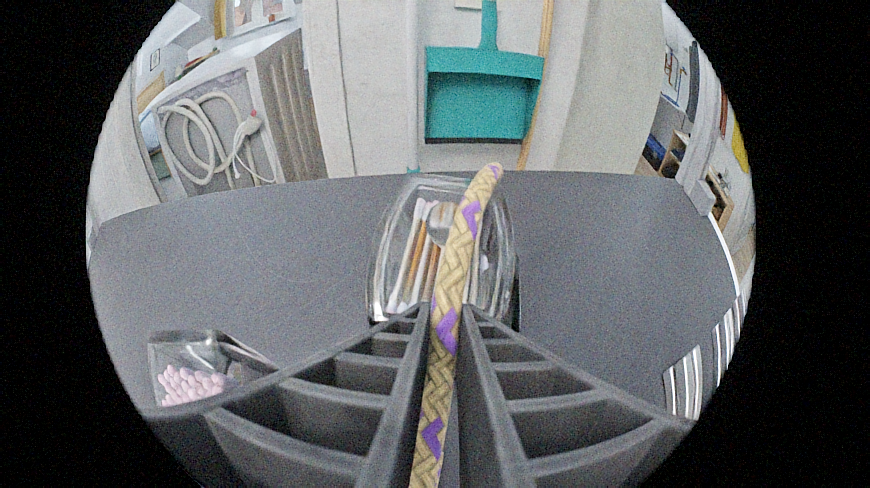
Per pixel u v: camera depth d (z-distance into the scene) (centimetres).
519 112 59.5
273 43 87.5
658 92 71.0
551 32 45.8
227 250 21.8
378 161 75.0
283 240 22.6
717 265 19.9
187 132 85.9
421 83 60.4
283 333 17.3
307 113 145.8
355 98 61.7
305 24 45.6
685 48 96.6
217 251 21.7
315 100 59.4
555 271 20.8
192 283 19.3
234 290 19.2
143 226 23.7
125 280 18.0
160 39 148.0
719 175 112.6
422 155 74.8
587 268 20.9
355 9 45.9
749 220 90.9
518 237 23.0
